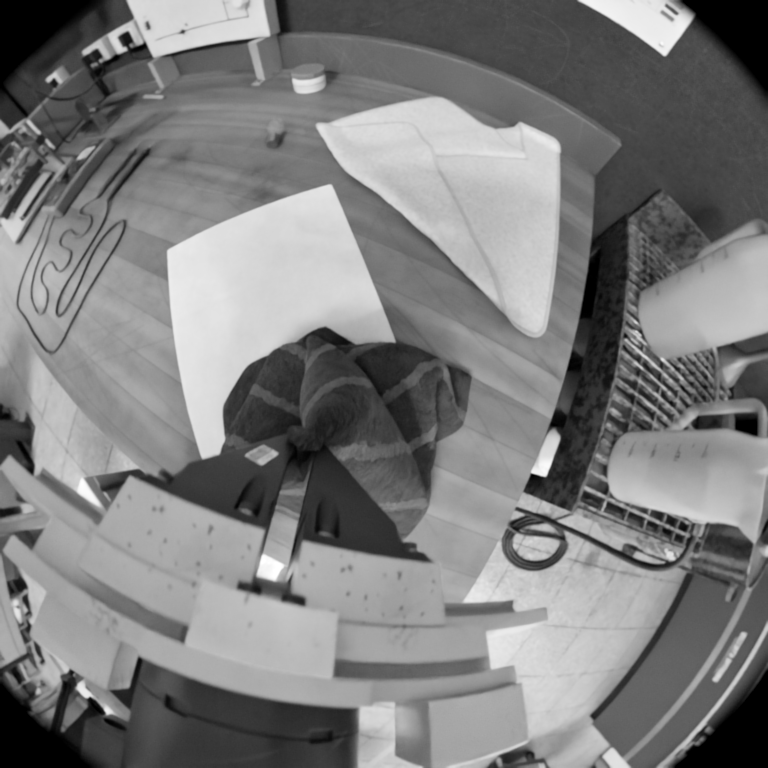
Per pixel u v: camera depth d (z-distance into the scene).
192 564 0.050
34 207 0.253
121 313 0.250
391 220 0.278
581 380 0.379
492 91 0.274
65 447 1.020
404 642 0.052
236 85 0.318
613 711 0.722
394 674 0.050
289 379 0.222
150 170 0.281
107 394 0.237
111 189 0.276
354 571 0.066
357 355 0.229
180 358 0.246
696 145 0.152
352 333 0.257
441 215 0.279
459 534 0.238
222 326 0.253
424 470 0.233
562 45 0.158
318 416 0.129
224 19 0.183
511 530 1.073
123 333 0.247
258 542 0.063
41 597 0.785
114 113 0.315
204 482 0.074
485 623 0.070
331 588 0.060
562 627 1.025
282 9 0.200
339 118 0.302
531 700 0.930
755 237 0.166
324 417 0.129
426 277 0.270
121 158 0.287
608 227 0.415
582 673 0.961
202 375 0.245
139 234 0.265
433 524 0.239
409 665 0.053
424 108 0.312
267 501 0.080
